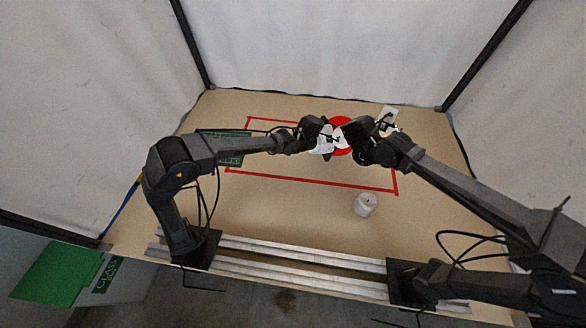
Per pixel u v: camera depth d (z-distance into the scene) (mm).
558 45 594
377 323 1174
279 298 1247
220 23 937
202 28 959
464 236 702
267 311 1209
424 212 754
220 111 1094
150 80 831
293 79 1103
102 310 1204
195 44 1015
